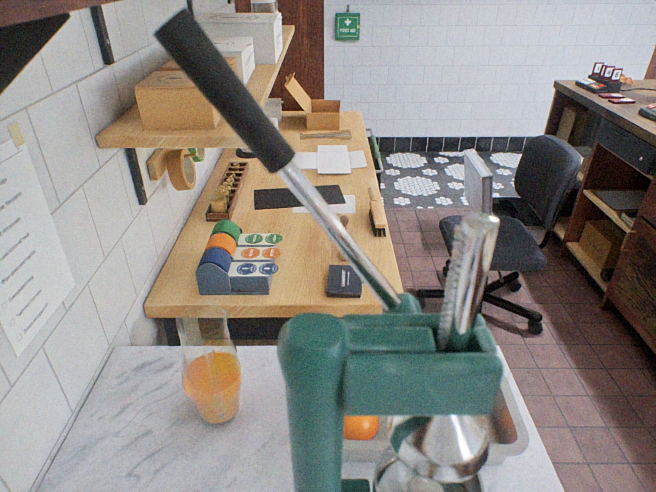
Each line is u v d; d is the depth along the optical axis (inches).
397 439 14.96
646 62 155.49
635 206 94.94
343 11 146.75
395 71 156.58
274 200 59.09
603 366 82.27
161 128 34.09
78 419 30.41
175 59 11.16
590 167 99.42
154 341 44.70
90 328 32.58
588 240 104.26
